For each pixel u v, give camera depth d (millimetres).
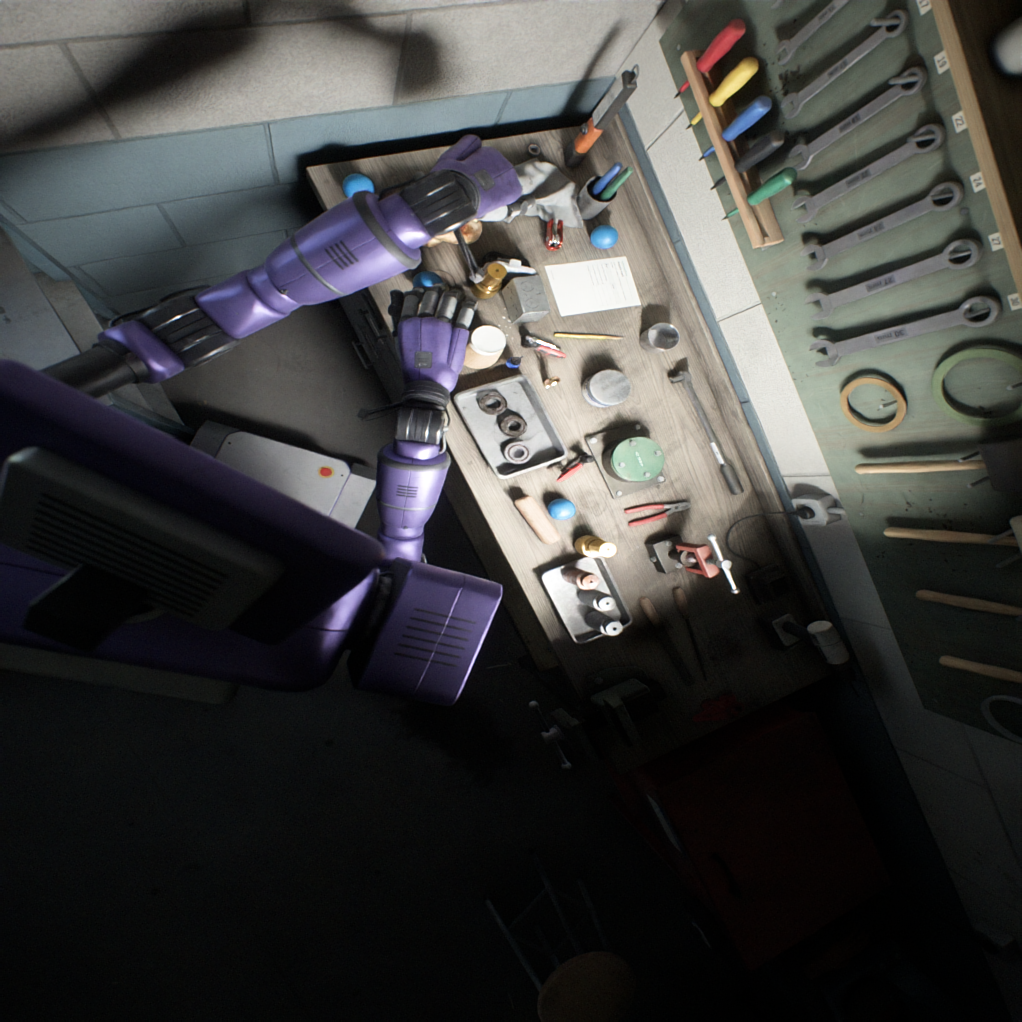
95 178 1180
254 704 2130
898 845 1921
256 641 713
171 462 466
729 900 1669
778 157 1068
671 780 1610
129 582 555
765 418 1484
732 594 1629
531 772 2446
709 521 1599
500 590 838
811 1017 1967
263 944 2172
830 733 1940
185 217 1422
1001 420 941
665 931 2659
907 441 1123
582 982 1936
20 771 1935
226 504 476
